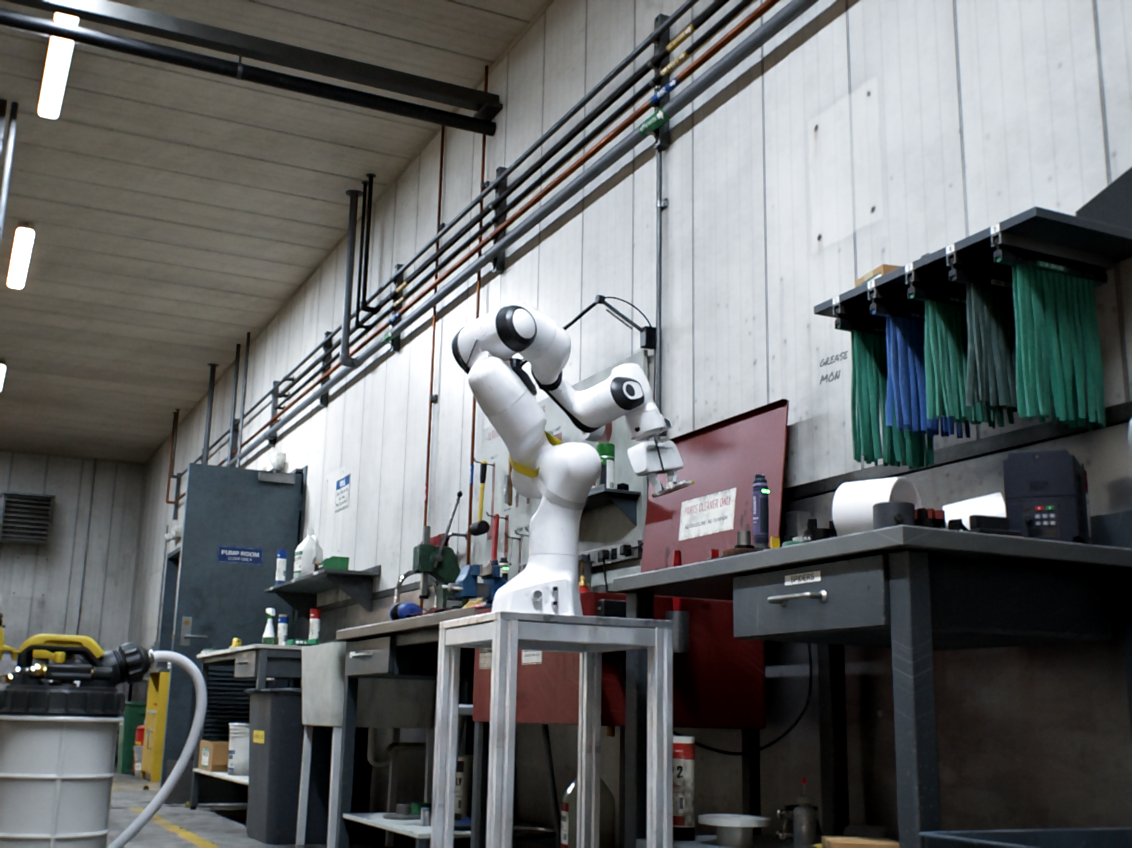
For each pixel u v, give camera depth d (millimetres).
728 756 3649
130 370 11846
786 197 3715
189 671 3035
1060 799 2566
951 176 3079
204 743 7435
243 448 10604
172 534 12900
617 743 4247
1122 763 2443
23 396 12938
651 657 2671
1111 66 2669
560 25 5431
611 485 4304
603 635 2614
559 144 5108
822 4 3664
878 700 3096
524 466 2819
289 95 6489
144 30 5375
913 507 2231
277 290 9499
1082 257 2529
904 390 2748
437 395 6313
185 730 7914
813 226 3575
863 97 3435
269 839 5686
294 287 9423
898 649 2116
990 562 2267
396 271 7056
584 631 2599
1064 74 2786
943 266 2636
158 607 13845
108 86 6438
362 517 7240
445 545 5810
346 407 7827
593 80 5054
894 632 2130
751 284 3831
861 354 2885
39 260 8977
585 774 2906
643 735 2884
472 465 5689
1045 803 2599
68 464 15925
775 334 3684
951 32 3141
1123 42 2648
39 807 2732
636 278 4517
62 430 14490
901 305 2805
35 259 8958
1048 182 2792
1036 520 2309
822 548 2293
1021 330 2424
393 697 5364
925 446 2904
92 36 5254
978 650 2817
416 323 6756
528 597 2713
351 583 6846
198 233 8398
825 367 3448
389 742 6355
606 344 4672
